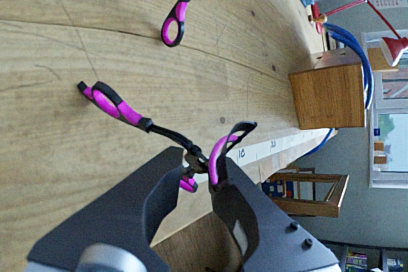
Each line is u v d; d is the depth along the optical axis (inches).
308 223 63.31
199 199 7.27
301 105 17.41
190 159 3.94
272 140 13.27
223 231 48.75
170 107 5.87
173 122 6.04
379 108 47.40
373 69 42.47
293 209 24.82
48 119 2.28
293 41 17.62
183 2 4.12
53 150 2.46
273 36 13.28
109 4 3.11
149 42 4.73
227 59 8.63
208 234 43.52
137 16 4.09
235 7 8.74
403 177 47.62
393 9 34.97
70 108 2.80
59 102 2.49
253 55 10.75
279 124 14.38
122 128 4.30
